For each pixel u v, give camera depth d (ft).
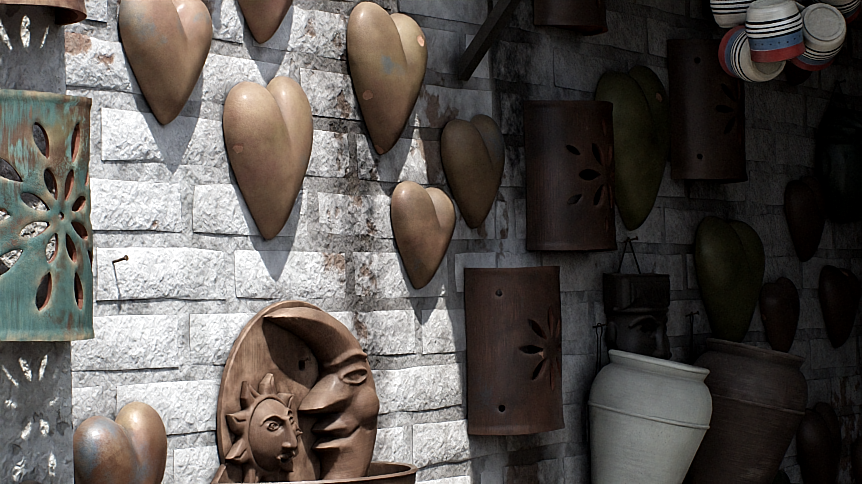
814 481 15.683
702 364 13.795
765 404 13.558
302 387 10.379
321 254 10.631
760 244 14.646
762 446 13.629
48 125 8.291
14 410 8.554
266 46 10.310
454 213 11.422
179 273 9.678
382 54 10.884
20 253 8.617
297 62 10.525
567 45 12.898
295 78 10.504
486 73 12.061
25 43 8.686
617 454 12.534
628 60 13.591
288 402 10.195
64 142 8.364
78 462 8.989
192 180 9.792
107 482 9.023
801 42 10.390
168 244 9.636
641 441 12.470
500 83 12.205
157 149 9.584
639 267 13.583
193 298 9.759
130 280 9.389
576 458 12.781
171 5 9.482
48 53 8.800
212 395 9.852
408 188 11.191
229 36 10.055
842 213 16.257
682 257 14.162
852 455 16.524
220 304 9.939
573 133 12.371
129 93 9.446
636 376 12.509
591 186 12.412
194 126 9.811
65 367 8.817
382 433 11.034
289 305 10.311
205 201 9.859
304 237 10.519
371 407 10.520
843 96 16.593
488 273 11.711
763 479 13.712
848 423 16.509
